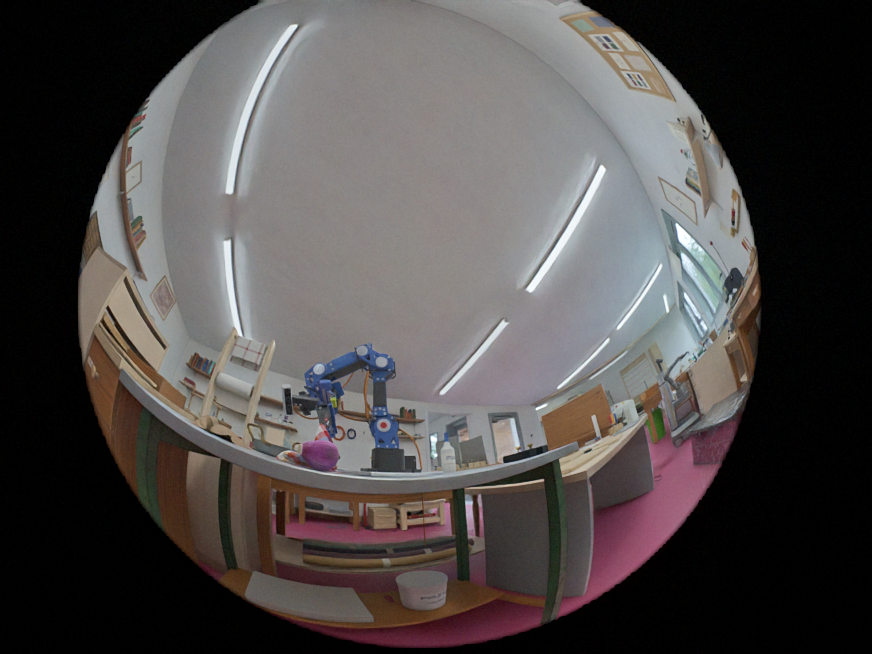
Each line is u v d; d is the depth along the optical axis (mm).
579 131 1194
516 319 2646
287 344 2513
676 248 1718
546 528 419
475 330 2677
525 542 441
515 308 2521
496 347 2957
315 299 2138
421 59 859
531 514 529
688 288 1769
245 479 489
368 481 259
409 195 1617
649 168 987
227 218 1410
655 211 1599
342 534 1271
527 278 2254
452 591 265
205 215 1303
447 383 3393
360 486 248
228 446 185
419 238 1866
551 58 628
